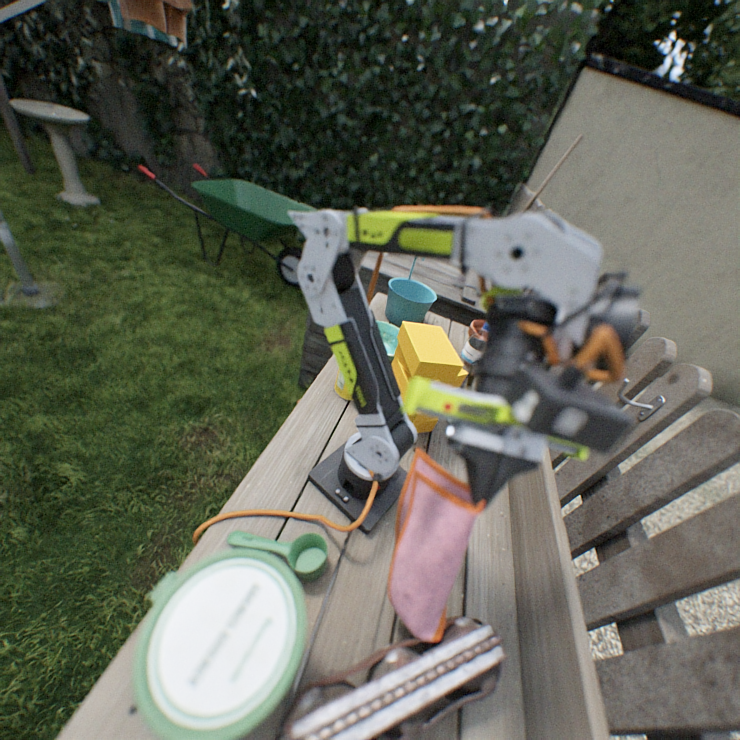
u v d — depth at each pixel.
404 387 0.655
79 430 1.325
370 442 0.471
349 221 0.336
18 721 0.769
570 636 0.378
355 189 2.994
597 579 0.506
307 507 0.525
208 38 2.715
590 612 0.495
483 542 0.561
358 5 2.296
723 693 0.316
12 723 0.780
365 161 2.883
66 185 2.734
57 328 1.723
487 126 2.568
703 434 0.432
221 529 0.469
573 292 0.248
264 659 0.266
